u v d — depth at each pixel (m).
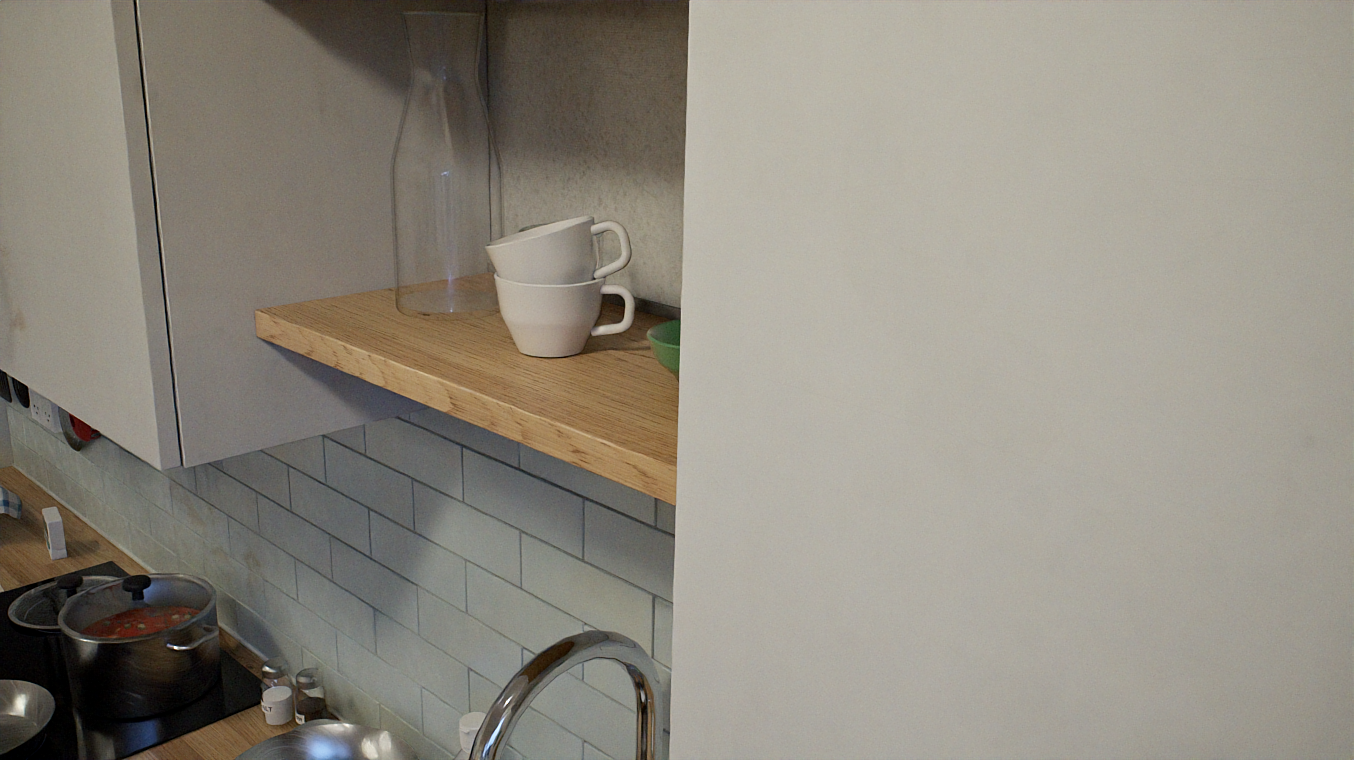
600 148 1.067
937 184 0.430
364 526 1.485
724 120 0.495
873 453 0.474
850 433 0.480
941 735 0.477
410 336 0.959
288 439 1.088
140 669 1.590
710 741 0.577
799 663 0.525
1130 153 0.379
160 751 1.551
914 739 0.487
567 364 0.893
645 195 1.038
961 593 0.457
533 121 1.124
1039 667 0.439
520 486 1.234
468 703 1.392
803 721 0.530
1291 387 0.358
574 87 1.075
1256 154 0.352
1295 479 0.362
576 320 0.891
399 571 1.445
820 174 0.466
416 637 1.447
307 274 1.065
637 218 1.050
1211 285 0.369
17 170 1.117
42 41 1.011
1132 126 0.377
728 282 0.511
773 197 0.484
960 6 0.410
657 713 1.062
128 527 2.086
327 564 1.576
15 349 1.226
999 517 0.438
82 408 1.117
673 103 0.994
